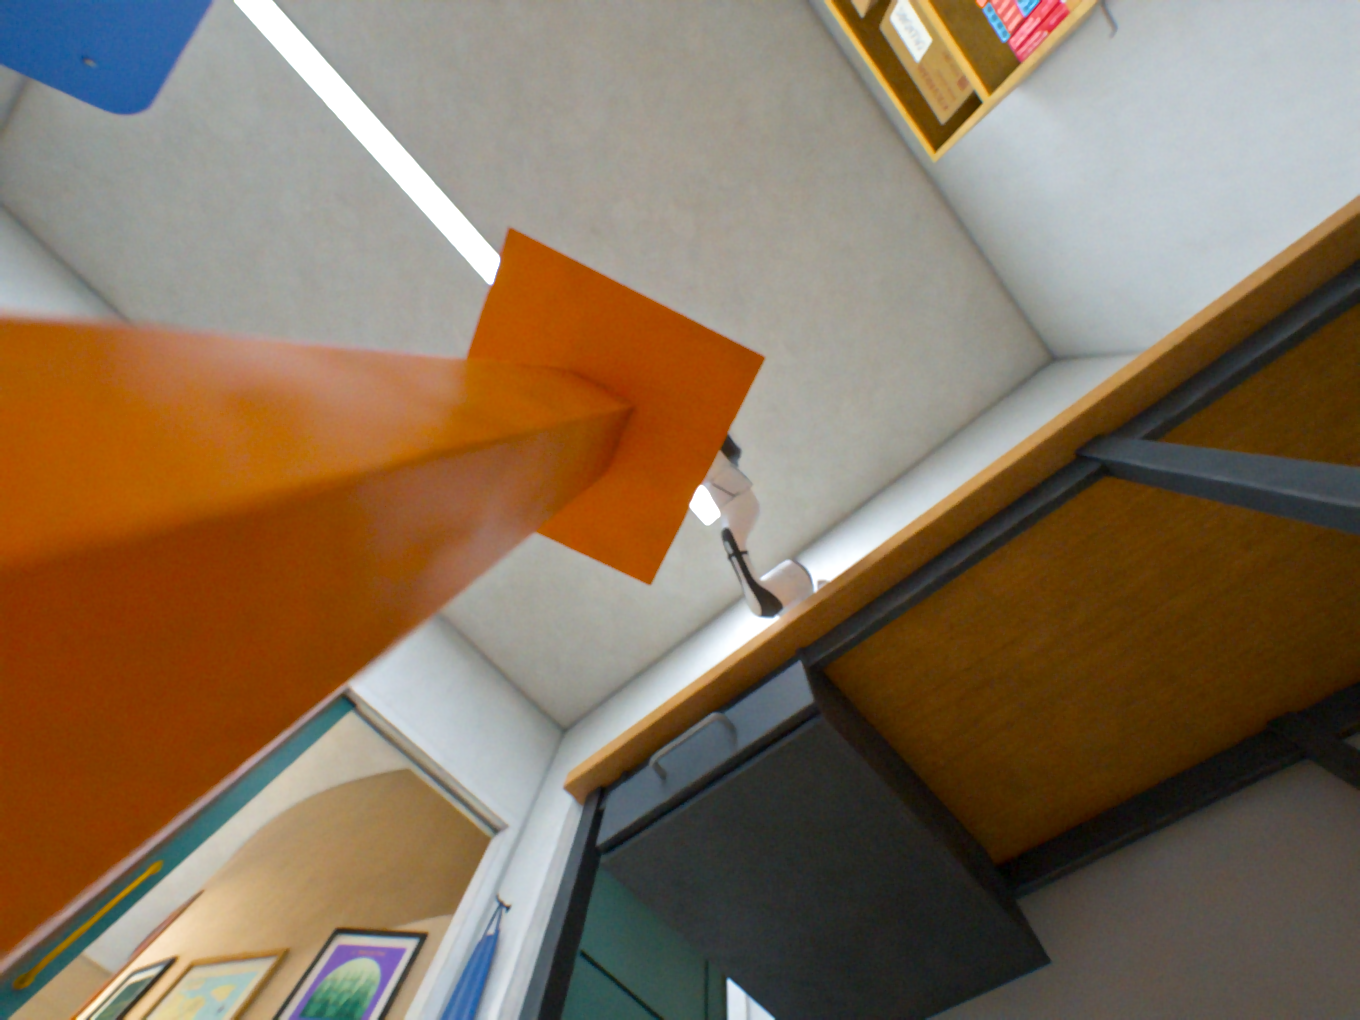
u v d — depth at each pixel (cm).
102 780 9.5
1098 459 63.1
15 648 7.0
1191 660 74.5
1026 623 74.7
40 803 8.5
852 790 64.2
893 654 77.7
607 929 205.7
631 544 64.1
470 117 233.1
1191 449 52.9
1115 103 138.8
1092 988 73.4
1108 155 150.9
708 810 66.8
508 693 311.9
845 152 226.6
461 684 287.6
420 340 263.6
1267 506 45.0
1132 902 77.4
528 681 319.4
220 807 173.9
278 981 220.0
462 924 205.7
